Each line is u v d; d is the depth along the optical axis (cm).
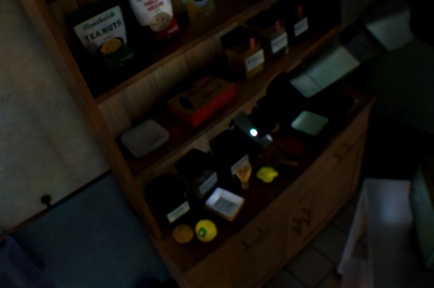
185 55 106.0
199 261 88.7
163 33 84.7
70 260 120.9
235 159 67.0
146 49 85.7
